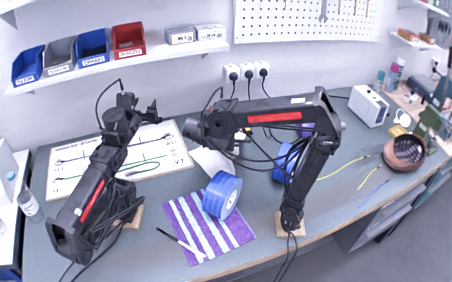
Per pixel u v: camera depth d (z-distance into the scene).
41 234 0.789
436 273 1.283
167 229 0.831
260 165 1.031
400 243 1.570
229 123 0.635
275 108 0.569
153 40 0.969
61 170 1.002
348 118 1.256
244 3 0.996
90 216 0.646
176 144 1.109
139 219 0.840
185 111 1.303
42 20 0.826
